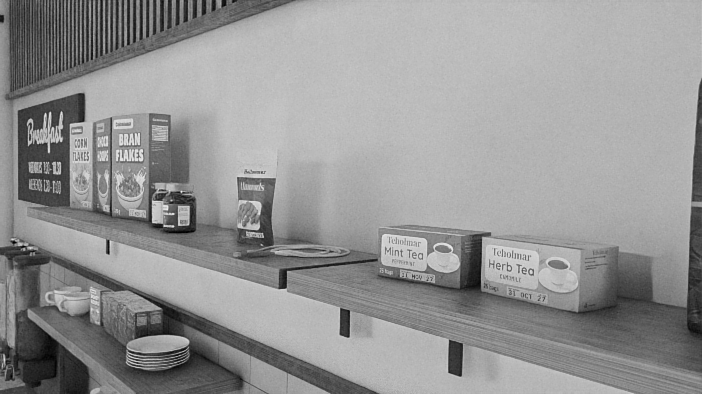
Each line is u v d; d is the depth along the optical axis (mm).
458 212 940
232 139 1476
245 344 1399
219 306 1539
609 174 755
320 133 1206
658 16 707
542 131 826
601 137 762
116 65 2082
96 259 2275
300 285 833
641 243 726
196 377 1410
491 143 890
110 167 1729
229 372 1448
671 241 699
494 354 892
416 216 1008
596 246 654
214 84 1543
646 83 718
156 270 1843
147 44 1785
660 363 468
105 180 1778
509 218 868
